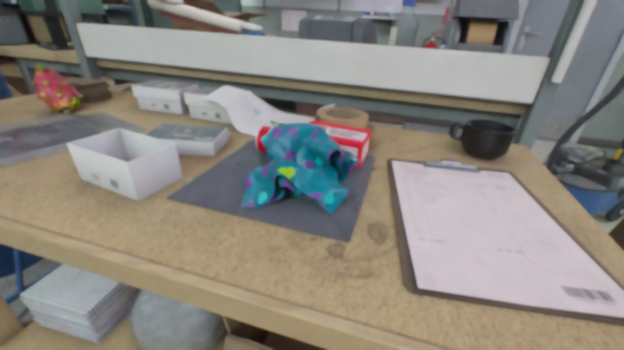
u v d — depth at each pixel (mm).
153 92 723
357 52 724
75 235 328
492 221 387
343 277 293
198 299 286
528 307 269
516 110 709
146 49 892
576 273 308
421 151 601
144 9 3792
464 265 310
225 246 324
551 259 326
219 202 398
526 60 633
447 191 451
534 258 326
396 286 287
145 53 899
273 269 298
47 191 402
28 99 787
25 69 1160
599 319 262
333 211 392
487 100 717
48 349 784
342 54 736
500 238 356
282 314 257
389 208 408
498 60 648
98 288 815
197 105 693
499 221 387
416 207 405
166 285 291
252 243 331
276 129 461
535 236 362
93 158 394
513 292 281
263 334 798
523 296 278
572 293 283
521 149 641
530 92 658
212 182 444
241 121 663
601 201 1672
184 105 742
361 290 280
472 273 300
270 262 306
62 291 800
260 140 518
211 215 373
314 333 257
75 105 713
